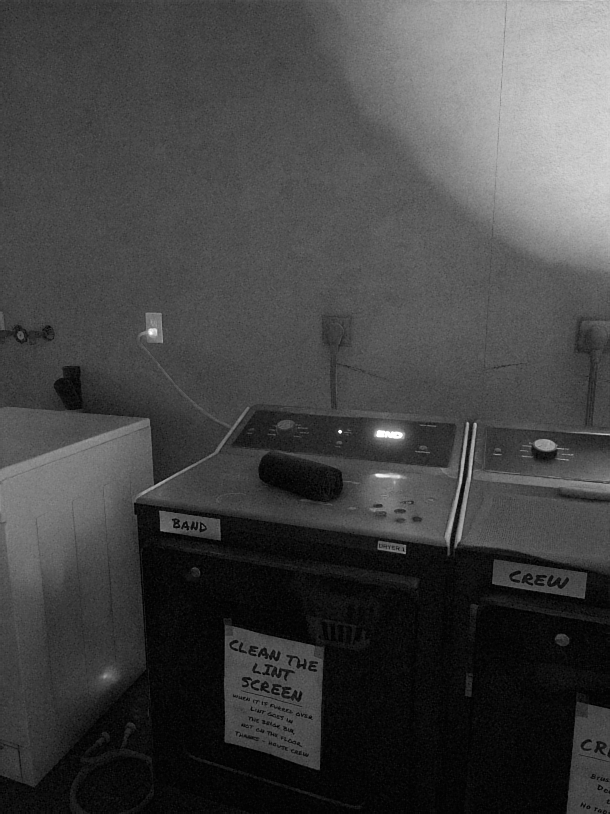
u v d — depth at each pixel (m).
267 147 1.837
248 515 1.152
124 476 1.907
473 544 0.992
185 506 1.202
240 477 1.380
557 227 1.594
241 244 1.930
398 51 1.652
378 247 1.774
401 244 1.748
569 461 1.364
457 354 1.751
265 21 1.767
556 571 0.958
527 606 0.942
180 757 1.268
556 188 1.577
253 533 1.160
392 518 1.121
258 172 1.863
